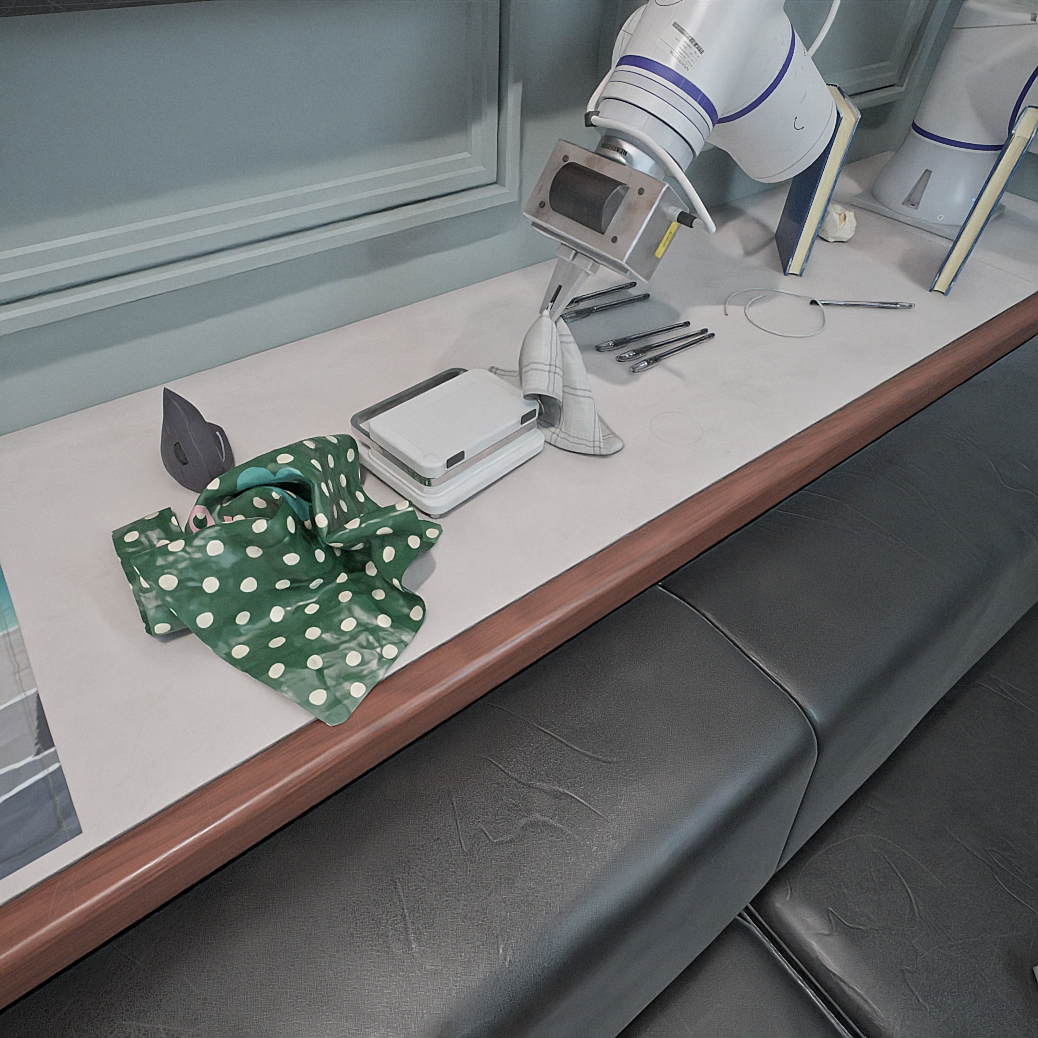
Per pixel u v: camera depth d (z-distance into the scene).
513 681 0.592
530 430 0.692
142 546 0.594
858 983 0.755
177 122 0.626
